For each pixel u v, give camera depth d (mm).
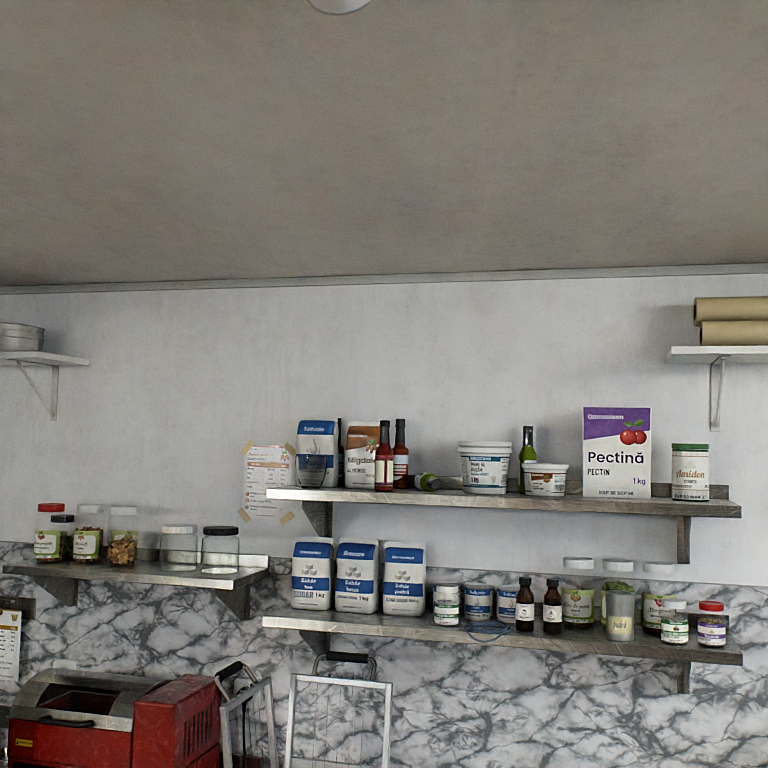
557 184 1560
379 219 1834
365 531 2417
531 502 2048
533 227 1875
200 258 2276
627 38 994
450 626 2123
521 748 2266
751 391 2181
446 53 1042
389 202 1702
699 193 1598
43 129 1332
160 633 2557
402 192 1631
